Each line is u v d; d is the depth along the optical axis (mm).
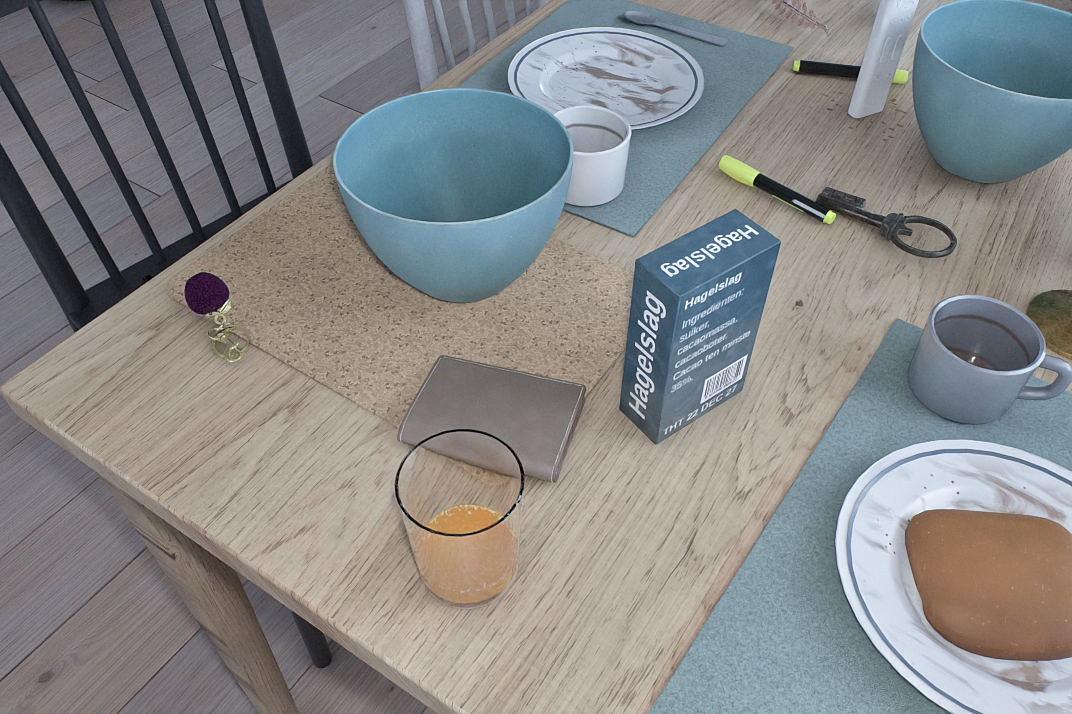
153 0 1077
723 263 553
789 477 623
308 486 615
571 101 939
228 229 803
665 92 945
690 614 553
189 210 1213
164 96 2343
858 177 862
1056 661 526
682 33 1043
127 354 699
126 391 673
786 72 995
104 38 2551
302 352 698
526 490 614
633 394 634
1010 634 519
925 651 521
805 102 953
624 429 651
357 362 691
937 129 816
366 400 665
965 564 545
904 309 738
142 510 762
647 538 589
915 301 745
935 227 800
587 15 1077
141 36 2560
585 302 738
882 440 642
